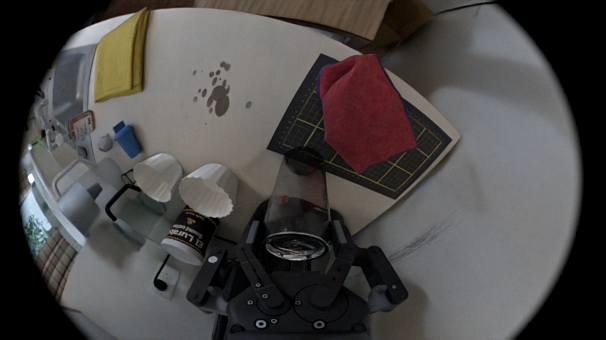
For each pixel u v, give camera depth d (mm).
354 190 326
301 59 186
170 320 221
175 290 303
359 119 215
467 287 124
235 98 224
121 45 105
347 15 197
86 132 198
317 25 233
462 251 169
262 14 201
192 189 301
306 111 233
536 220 66
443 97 314
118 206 354
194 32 144
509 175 132
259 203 362
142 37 118
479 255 137
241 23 145
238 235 454
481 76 187
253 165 301
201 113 238
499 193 144
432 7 271
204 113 239
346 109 203
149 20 99
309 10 195
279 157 288
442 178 270
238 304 76
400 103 208
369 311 75
